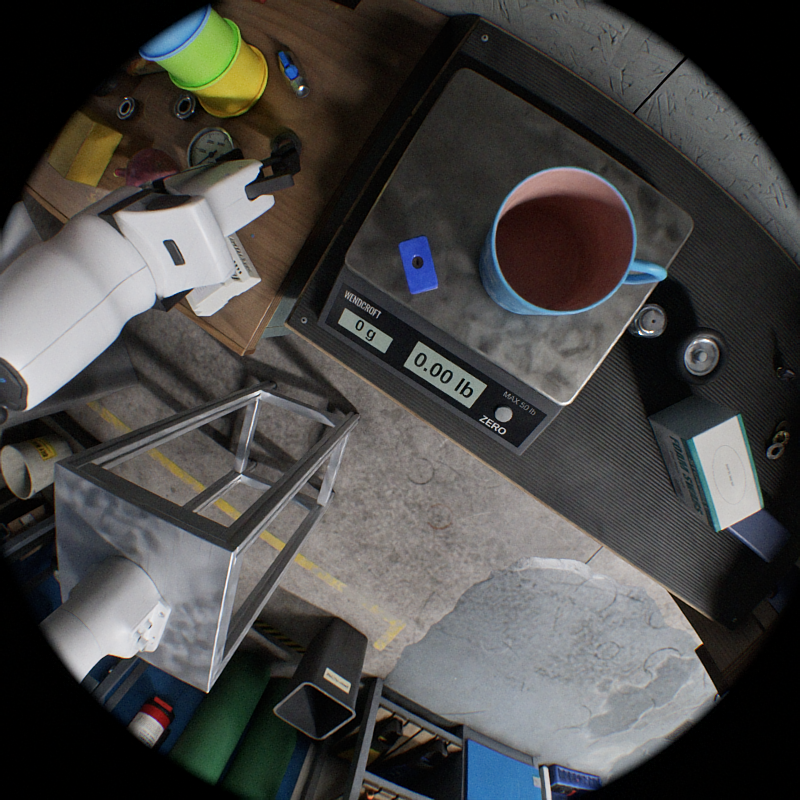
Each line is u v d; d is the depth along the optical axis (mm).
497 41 357
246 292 488
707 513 357
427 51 403
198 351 1485
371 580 1608
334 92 423
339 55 413
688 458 352
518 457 448
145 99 448
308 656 1541
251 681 1655
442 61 454
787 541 396
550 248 344
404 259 301
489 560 1520
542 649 1581
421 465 1469
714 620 466
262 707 1642
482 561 1525
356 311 408
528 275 352
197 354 1488
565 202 289
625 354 409
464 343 380
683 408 390
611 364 413
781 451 400
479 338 375
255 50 416
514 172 340
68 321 212
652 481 435
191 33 295
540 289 353
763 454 410
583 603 1510
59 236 224
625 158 367
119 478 653
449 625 1608
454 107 333
